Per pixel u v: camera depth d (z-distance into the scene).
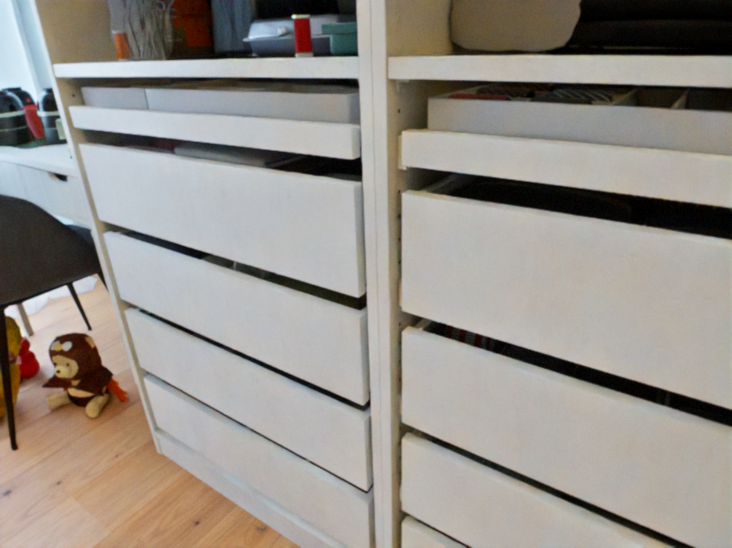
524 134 0.497
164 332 1.063
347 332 0.727
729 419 0.511
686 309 0.451
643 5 0.522
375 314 0.675
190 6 1.007
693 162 0.405
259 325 0.849
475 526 0.729
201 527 1.135
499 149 0.495
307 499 0.983
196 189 0.806
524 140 0.481
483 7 0.576
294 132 0.640
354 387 0.766
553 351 0.546
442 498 0.747
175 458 1.304
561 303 0.519
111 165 0.930
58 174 1.426
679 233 0.441
